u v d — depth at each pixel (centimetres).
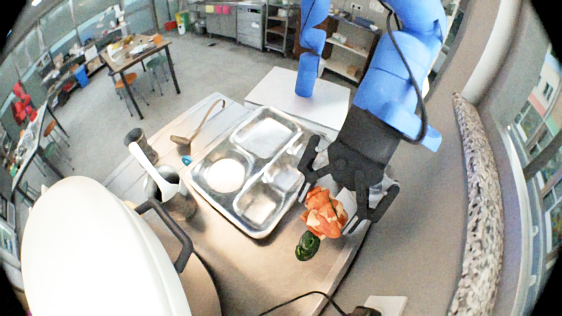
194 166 52.0
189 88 228.8
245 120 64.7
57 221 10.5
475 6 14.9
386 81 16.1
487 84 18.0
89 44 220.4
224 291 36.9
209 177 53.8
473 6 15.9
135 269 12.7
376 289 21.6
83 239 11.1
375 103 17.2
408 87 15.3
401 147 57.5
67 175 129.2
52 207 11.2
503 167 11.6
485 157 13.8
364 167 21.4
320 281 40.1
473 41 19.1
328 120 78.8
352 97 243.0
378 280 23.1
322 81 98.1
